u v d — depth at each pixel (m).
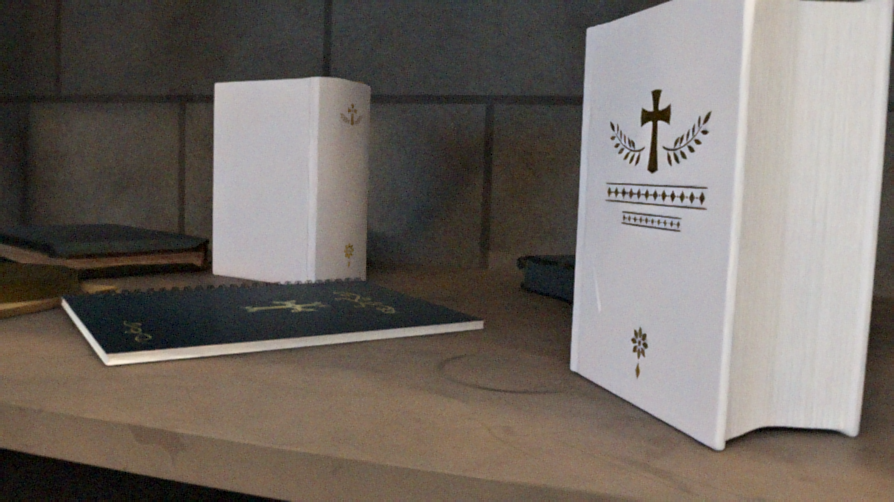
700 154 0.287
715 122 0.278
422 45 0.877
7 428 0.303
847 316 0.294
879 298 0.681
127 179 1.004
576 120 0.836
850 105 0.287
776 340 0.297
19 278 0.497
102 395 0.317
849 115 0.287
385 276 0.716
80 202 1.028
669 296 0.306
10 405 0.301
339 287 0.582
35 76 1.033
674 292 0.303
